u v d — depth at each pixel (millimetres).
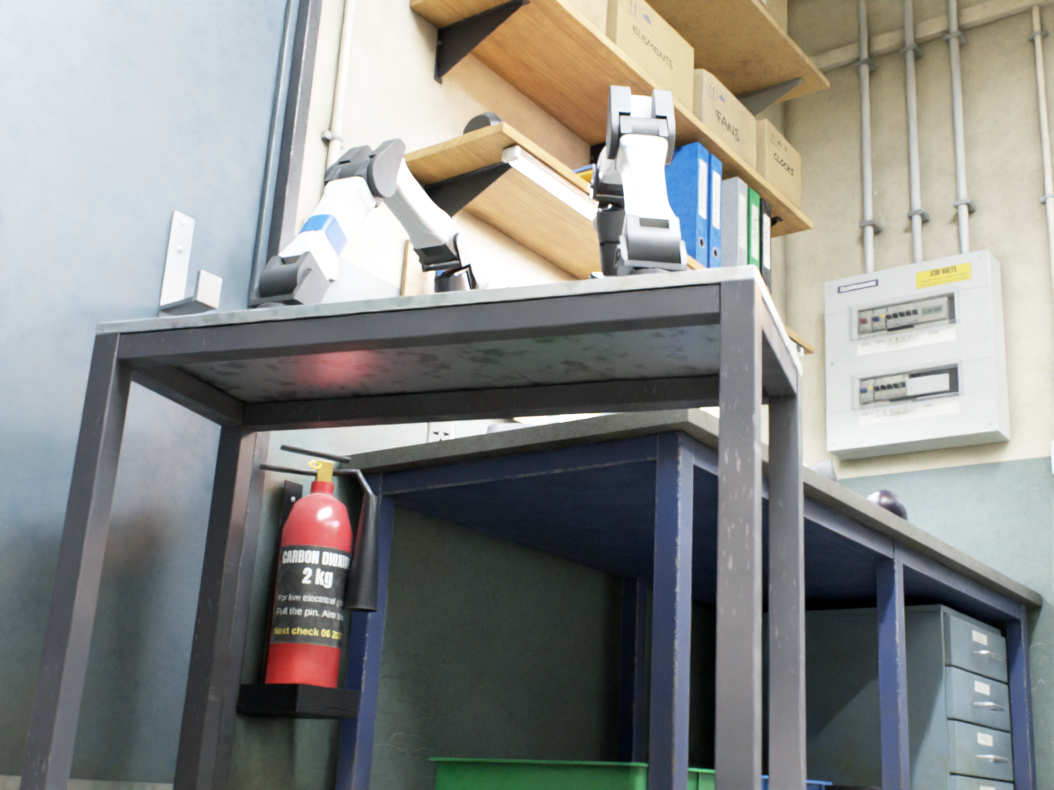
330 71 2289
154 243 1960
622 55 2641
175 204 2004
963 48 3677
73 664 1510
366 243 2305
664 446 1832
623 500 2090
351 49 2344
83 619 1530
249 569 1973
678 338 1547
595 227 2125
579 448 1923
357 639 2076
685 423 1795
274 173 2170
